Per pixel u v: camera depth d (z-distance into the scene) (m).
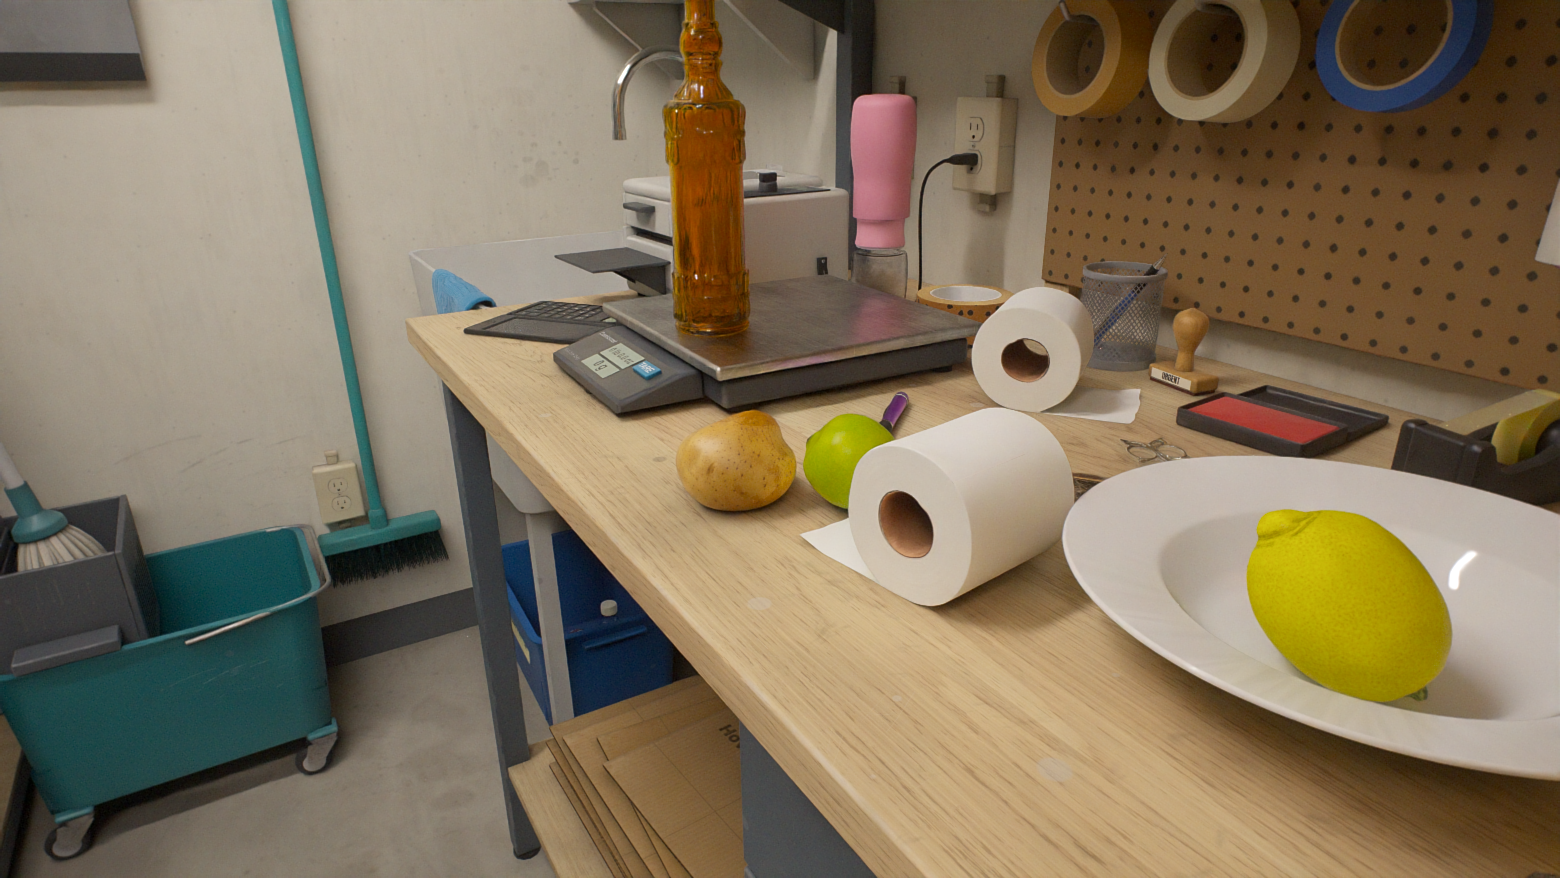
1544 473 0.637
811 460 0.635
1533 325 0.720
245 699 1.568
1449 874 0.356
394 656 2.028
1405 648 0.408
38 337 1.563
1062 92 0.971
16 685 1.378
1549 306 0.709
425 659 2.016
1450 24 0.673
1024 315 0.817
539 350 1.055
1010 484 0.514
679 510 0.661
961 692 0.463
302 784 1.663
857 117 1.092
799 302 1.034
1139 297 0.927
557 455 0.760
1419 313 0.787
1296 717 0.364
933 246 1.353
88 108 1.506
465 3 1.737
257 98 1.617
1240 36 0.872
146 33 1.514
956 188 1.236
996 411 0.566
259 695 1.578
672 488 0.697
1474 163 0.732
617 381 0.868
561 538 2.048
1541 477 0.638
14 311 1.537
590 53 1.880
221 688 1.540
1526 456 0.656
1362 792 0.397
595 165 1.955
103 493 1.680
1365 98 0.727
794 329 0.924
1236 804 0.391
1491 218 0.730
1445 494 0.558
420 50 1.723
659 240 1.234
